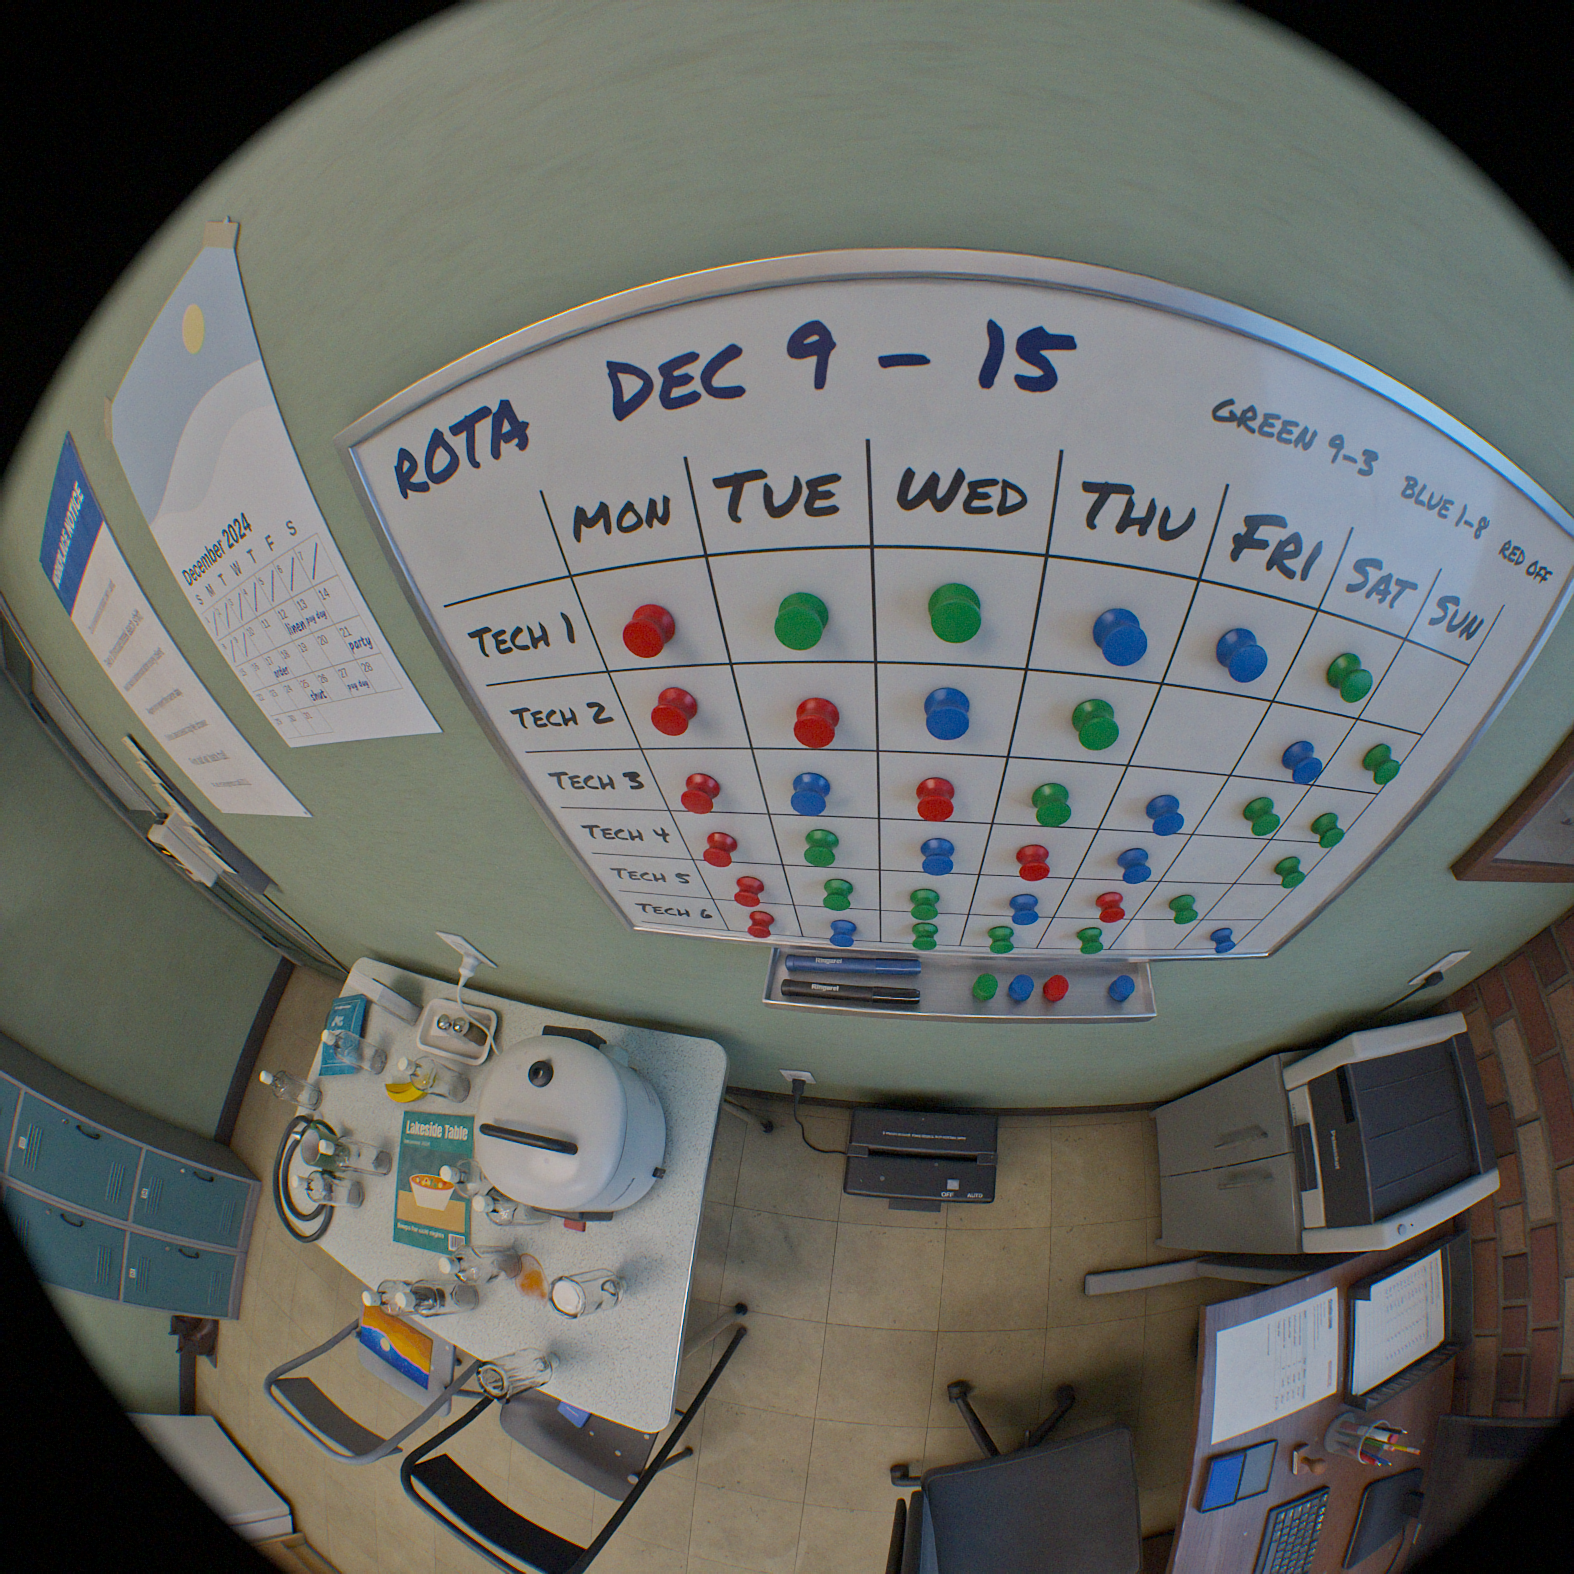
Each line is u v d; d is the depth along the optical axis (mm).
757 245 109
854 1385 906
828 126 68
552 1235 622
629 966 673
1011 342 127
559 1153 534
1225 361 110
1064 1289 1027
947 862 350
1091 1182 1210
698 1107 772
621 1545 495
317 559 200
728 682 270
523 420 153
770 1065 1064
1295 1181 629
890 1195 931
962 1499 459
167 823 508
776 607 231
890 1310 1043
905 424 159
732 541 205
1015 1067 907
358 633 251
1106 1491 416
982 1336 972
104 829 665
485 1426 692
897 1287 1084
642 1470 500
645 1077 804
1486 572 118
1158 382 125
